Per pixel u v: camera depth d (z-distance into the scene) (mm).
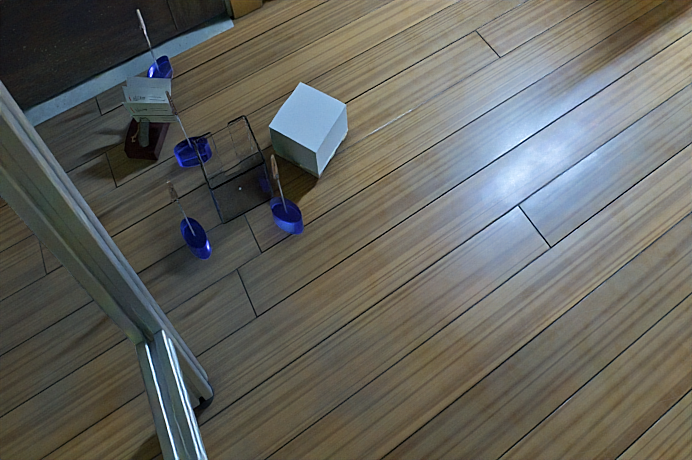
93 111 976
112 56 998
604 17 1032
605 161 865
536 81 959
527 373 704
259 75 999
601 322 733
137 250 826
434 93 956
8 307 788
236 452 673
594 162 865
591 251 787
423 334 738
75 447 685
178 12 1016
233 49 1038
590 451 653
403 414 686
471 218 825
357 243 813
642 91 936
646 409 674
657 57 975
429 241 809
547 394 689
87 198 880
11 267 822
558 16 1040
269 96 971
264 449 674
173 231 840
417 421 681
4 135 305
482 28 1032
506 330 734
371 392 702
